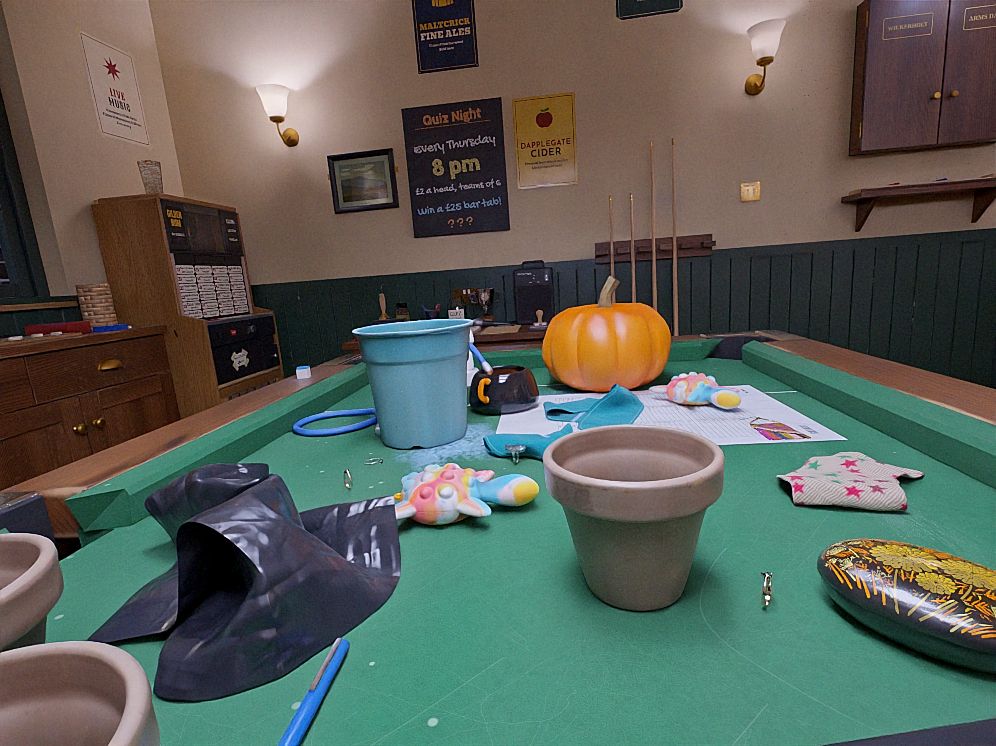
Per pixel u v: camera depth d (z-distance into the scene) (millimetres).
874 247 2462
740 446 610
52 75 2086
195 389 2328
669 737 243
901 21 2185
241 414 785
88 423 1795
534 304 2512
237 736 261
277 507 369
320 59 2575
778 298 2564
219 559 361
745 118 2418
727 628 312
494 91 2515
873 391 656
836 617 314
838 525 419
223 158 2730
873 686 263
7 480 1534
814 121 2389
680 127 2456
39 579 240
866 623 294
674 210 2493
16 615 227
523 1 2422
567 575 378
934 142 2262
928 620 266
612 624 323
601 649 302
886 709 249
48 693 185
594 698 268
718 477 304
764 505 462
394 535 424
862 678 268
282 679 297
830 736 237
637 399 804
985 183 2216
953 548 376
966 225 2406
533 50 2459
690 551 322
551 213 2601
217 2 2574
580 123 2501
